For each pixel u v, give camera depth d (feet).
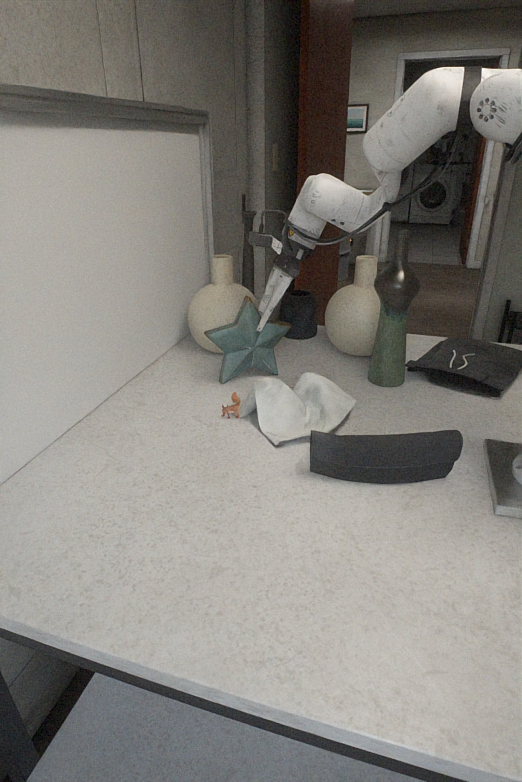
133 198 3.391
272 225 7.355
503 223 8.867
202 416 3.184
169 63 4.432
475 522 2.240
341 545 2.136
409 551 2.092
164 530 2.241
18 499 2.452
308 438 2.923
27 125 2.388
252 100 6.344
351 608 1.838
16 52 2.672
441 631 1.735
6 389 2.515
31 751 2.806
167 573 2.011
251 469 2.655
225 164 5.992
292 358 4.014
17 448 2.647
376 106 16.453
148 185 3.552
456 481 2.519
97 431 3.038
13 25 2.622
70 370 3.000
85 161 2.849
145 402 3.372
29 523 2.291
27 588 1.944
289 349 4.190
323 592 1.909
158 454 2.800
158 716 3.125
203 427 3.060
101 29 3.293
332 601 1.870
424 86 2.154
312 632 1.749
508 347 3.806
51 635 1.766
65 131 2.651
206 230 4.572
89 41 3.214
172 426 3.077
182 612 1.838
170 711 3.154
